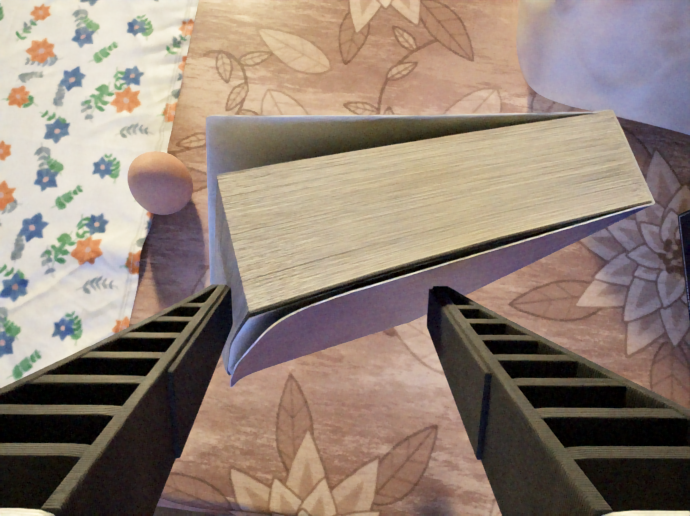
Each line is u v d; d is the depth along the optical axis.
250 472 0.345
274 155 0.133
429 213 0.118
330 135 0.127
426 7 0.425
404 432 0.351
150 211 0.360
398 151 0.121
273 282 0.104
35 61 0.411
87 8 0.422
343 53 0.415
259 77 0.410
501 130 0.130
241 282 0.104
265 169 0.112
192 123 0.401
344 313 0.148
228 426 0.351
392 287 0.124
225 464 0.346
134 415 0.069
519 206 0.124
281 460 0.347
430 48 0.417
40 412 0.068
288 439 0.350
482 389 0.084
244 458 0.347
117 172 0.391
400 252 0.113
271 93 0.407
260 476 0.344
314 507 0.340
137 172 0.333
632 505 0.061
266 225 0.108
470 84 0.409
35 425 0.068
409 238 0.115
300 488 0.343
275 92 0.407
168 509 1.055
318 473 0.345
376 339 0.365
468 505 0.341
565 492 0.056
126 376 0.078
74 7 0.423
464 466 0.346
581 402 0.078
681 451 0.061
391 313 0.204
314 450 0.348
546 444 0.062
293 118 0.118
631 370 0.361
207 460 0.346
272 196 0.110
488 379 0.083
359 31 0.420
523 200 0.125
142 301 0.370
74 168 0.391
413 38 0.418
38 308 0.368
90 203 0.385
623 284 0.374
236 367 0.188
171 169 0.342
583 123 0.137
